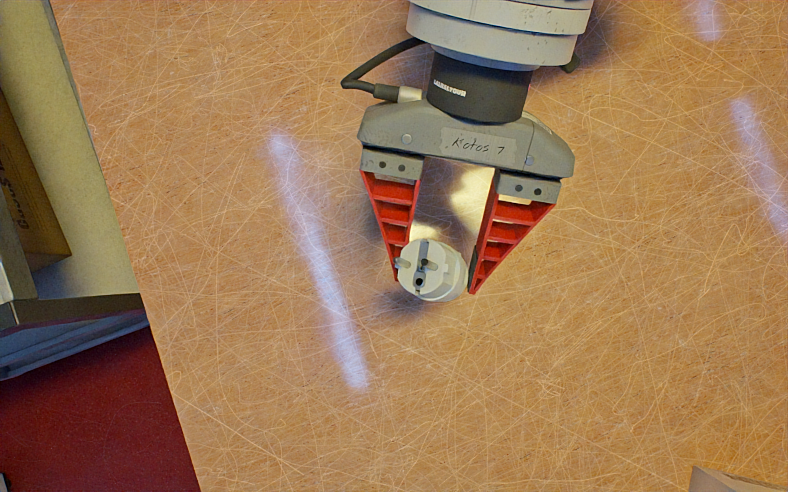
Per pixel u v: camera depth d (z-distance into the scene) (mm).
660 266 606
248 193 609
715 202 610
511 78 334
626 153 612
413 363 601
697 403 600
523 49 307
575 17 309
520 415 599
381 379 601
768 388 601
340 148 612
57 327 944
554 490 596
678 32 618
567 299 605
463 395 600
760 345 603
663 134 613
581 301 605
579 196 610
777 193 610
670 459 597
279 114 613
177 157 611
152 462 1437
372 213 608
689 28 618
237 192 609
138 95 614
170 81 615
